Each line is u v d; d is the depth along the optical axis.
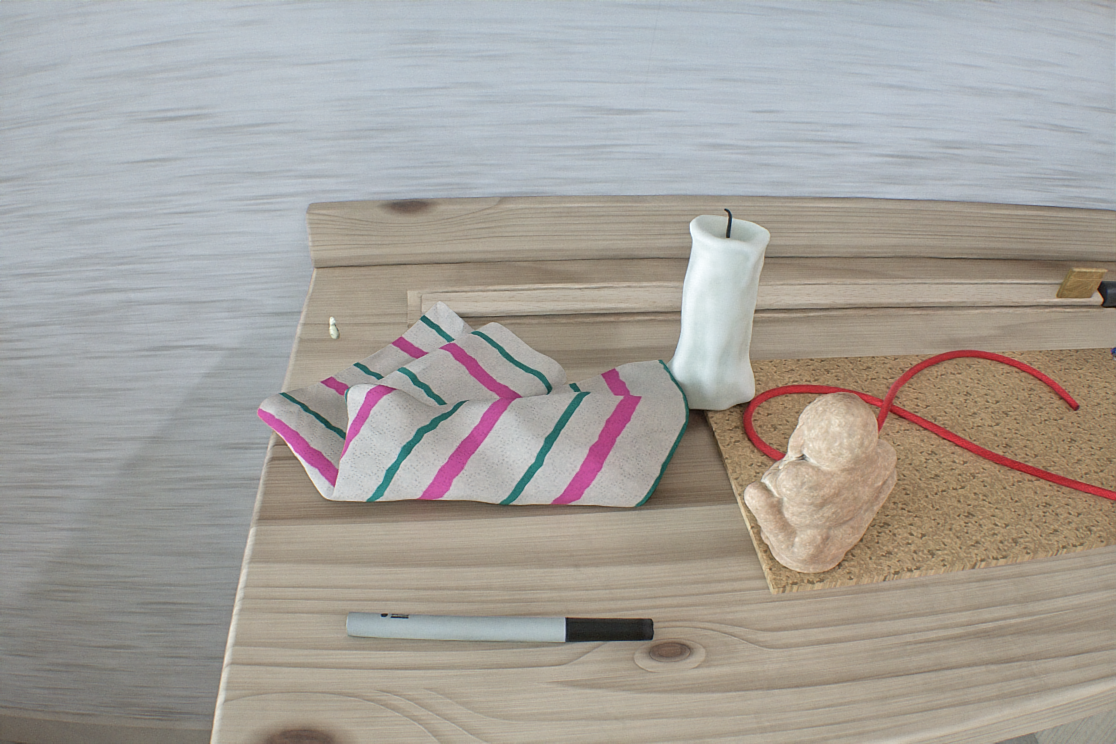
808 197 0.704
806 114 0.669
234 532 0.849
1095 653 0.384
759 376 0.569
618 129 0.661
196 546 0.855
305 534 0.441
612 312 0.621
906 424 0.532
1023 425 0.535
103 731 1.021
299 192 0.657
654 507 0.471
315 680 0.368
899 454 0.507
